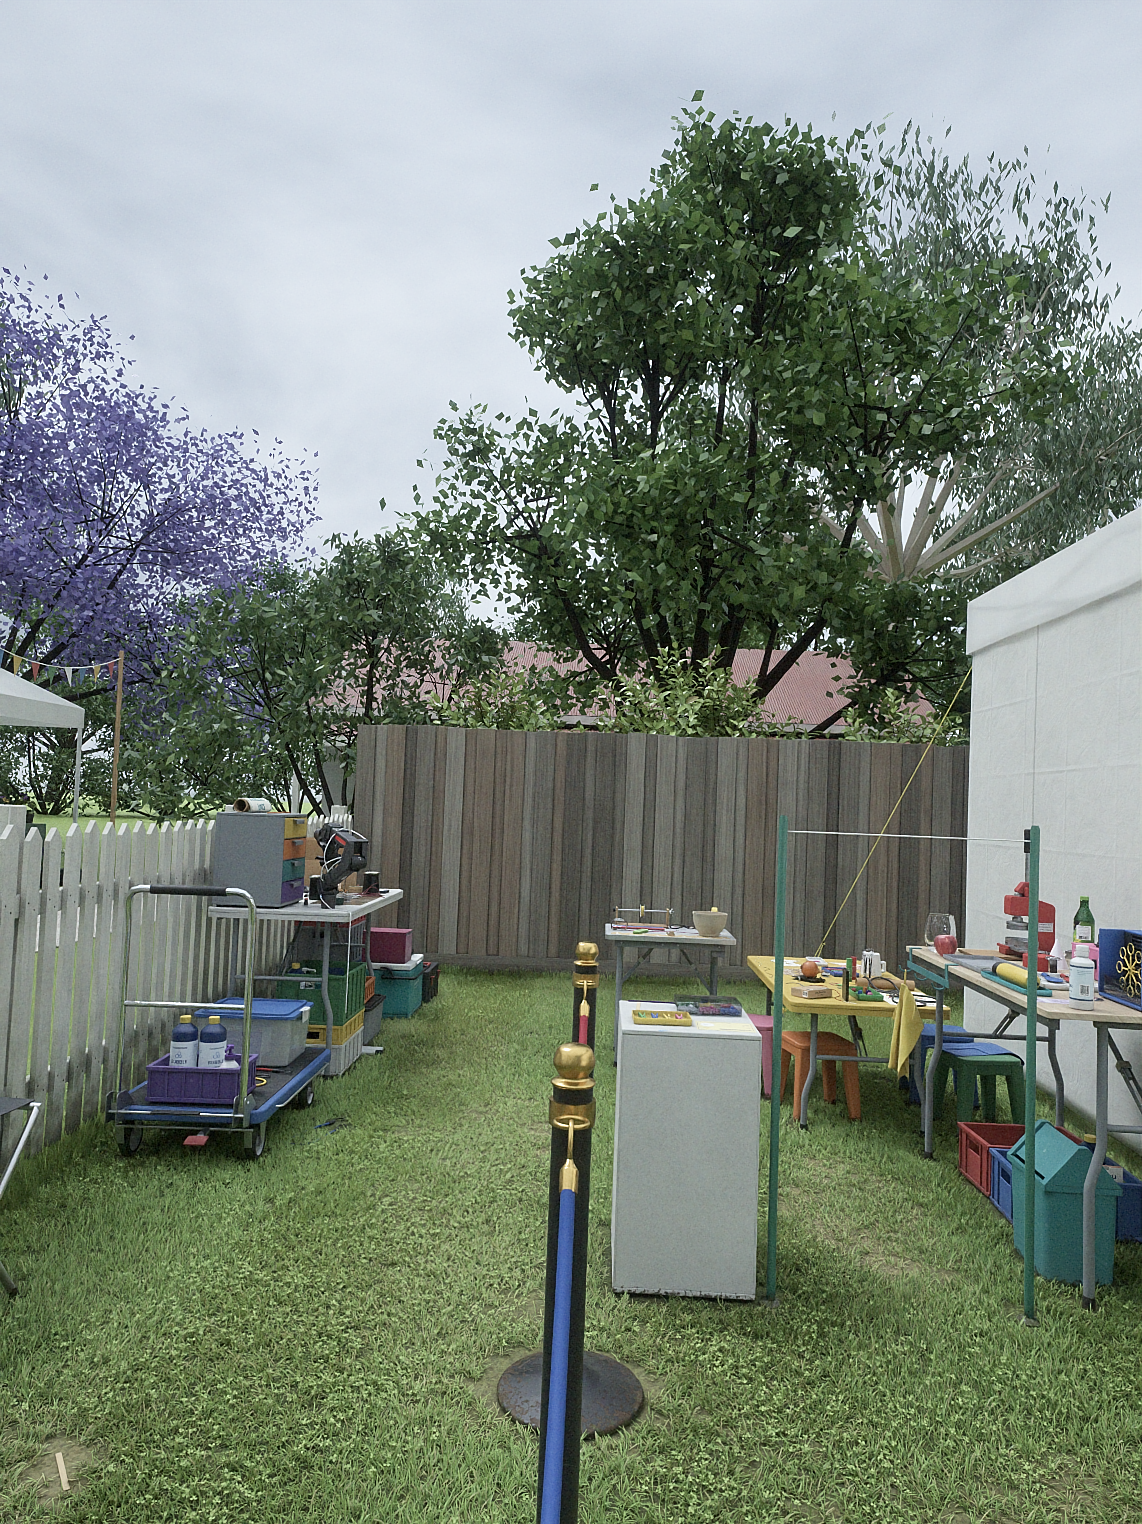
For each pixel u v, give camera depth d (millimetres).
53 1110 3347
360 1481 1824
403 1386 2136
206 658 8604
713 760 7123
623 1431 2020
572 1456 1200
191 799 8884
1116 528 3823
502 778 7160
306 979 4360
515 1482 1859
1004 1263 2825
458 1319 2418
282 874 4344
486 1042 5159
